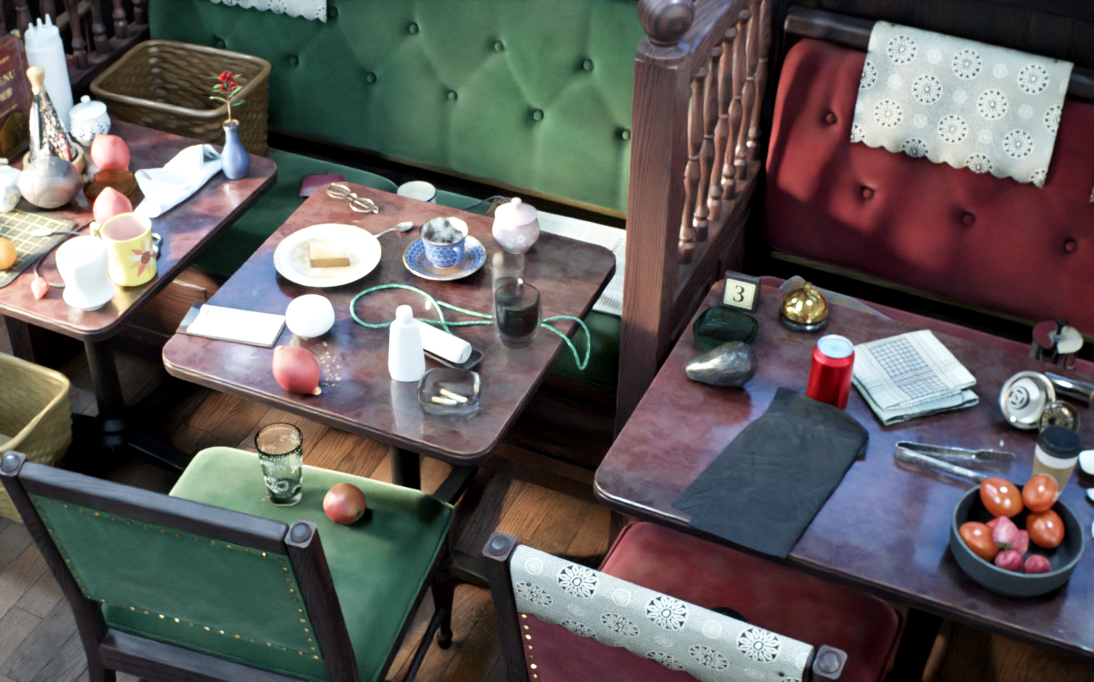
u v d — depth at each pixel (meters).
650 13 2.281
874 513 2.263
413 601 2.565
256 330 2.646
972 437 2.377
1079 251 2.784
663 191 2.469
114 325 2.697
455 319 2.654
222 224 2.917
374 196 2.950
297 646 2.308
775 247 3.091
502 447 3.198
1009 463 2.327
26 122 3.130
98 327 2.679
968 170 2.803
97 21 3.455
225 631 2.356
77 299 2.686
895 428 2.401
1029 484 2.158
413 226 2.869
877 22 2.810
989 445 2.362
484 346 2.595
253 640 2.342
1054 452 2.198
